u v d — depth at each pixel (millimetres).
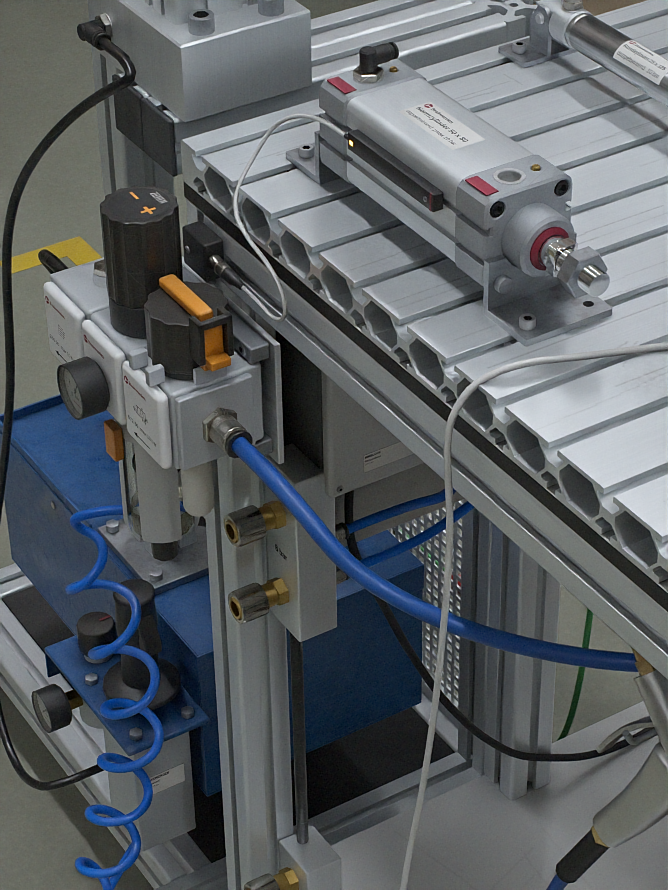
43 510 2171
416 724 2252
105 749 2027
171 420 1509
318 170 1486
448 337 1343
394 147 1393
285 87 1631
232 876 1951
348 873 1990
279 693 1816
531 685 1989
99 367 1558
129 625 1834
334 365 1456
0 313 3109
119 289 1530
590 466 1237
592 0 3357
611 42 1565
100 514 1788
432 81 1614
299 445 1672
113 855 2286
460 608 2161
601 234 1436
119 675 1965
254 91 1618
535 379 1306
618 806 1396
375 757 2215
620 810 1395
